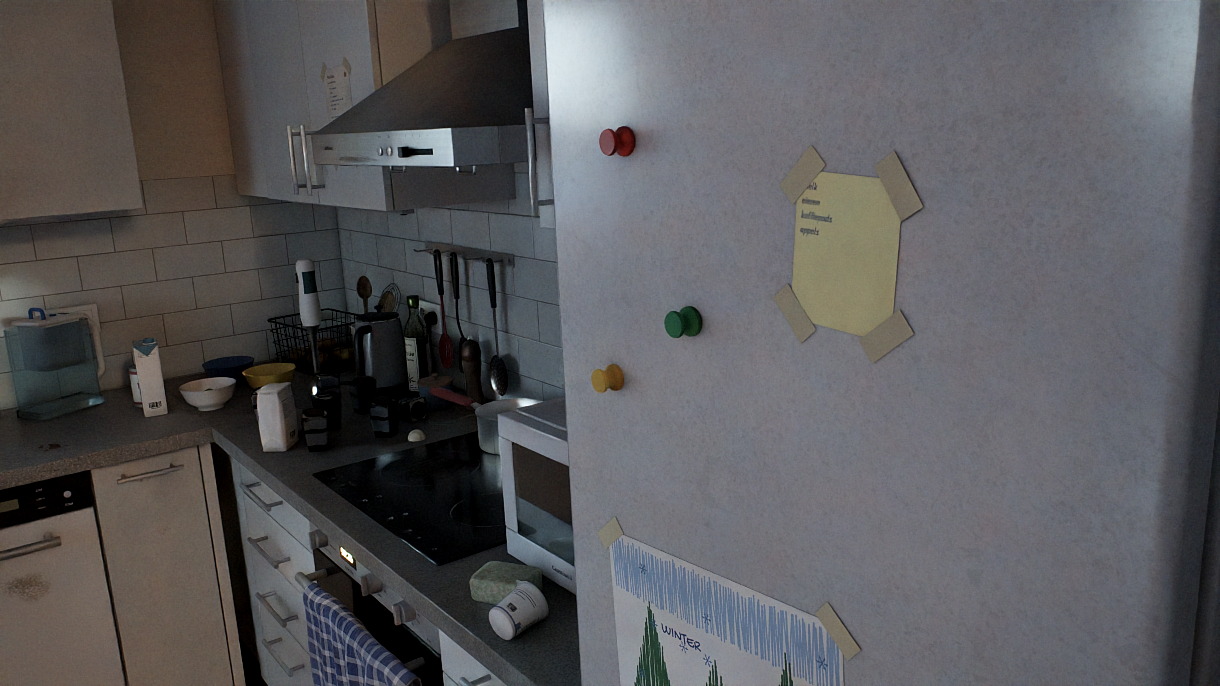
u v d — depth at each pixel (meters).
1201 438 0.519
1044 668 0.595
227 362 2.883
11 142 2.301
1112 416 0.533
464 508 1.809
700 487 0.834
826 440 0.707
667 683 0.923
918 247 0.615
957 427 0.615
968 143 0.574
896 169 0.616
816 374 0.704
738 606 0.819
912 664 0.679
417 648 1.676
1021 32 0.537
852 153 0.643
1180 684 0.557
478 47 1.735
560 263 0.948
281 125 2.483
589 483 0.976
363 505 1.846
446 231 2.559
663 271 0.823
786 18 0.668
